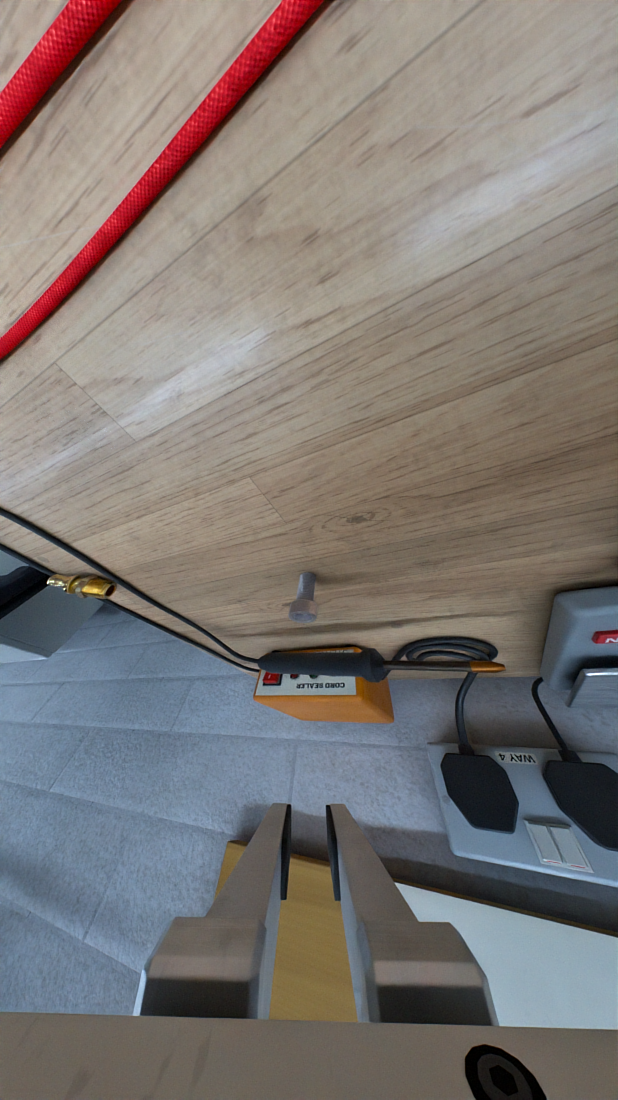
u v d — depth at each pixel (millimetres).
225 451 130
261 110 62
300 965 206
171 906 275
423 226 73
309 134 64
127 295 90
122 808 376
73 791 426
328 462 129
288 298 86
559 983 165
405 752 303
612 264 75
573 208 68
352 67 58
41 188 74
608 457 115
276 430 120
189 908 269
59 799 426
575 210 69
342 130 63
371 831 262
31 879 346
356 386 103
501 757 239
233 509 158
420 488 135
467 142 63
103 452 137
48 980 266
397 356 95
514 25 53
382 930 50
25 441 136
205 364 103
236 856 272
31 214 78
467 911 197
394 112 61
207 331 95
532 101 59
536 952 175
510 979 172
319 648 309
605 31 53
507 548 161
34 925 307
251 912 59
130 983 245
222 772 362
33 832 397
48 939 292
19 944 298
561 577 176
